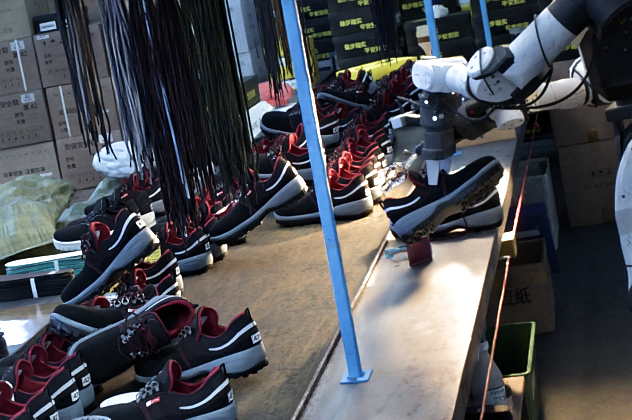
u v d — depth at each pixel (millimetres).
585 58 3813
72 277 4736
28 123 9980
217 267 4669
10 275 4842
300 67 3215
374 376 3316
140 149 3323
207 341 3454
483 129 4077
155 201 5690
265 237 4961
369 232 4727
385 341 3556
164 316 3606
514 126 4049
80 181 9983
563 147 7704
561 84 4076
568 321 6241
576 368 5656
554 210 7696
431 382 3201
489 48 3741
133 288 3662
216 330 3525
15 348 4182
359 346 3558
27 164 10053
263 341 3760
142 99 3304
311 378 3391
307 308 3985
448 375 3224
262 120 6095
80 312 3589
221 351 3442
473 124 4073
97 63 9797
